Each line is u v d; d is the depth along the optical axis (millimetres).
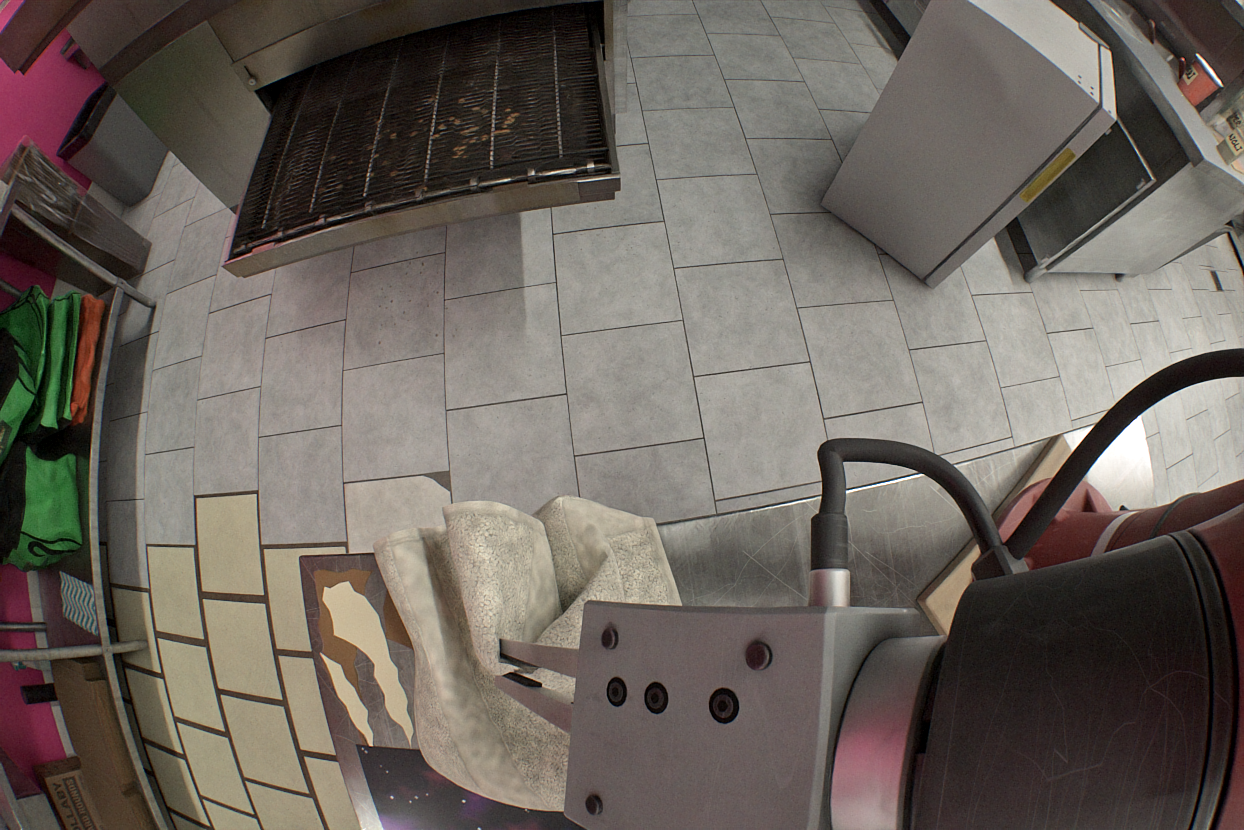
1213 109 582
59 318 775
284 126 880
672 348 1311
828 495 127
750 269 1385
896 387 1318
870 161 1171
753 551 320
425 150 839
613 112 1171
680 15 1707
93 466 883
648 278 1360
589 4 934
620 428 1250
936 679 78
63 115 769
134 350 1215
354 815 907
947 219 1143
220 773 863
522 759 248
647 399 1272
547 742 262
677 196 1438
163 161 1458
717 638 103
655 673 111
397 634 291
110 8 305
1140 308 1494
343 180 773
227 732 919
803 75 1637
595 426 1248
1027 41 610
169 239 1344
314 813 886
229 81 690
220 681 967
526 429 1236
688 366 1300
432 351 1276
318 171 822
